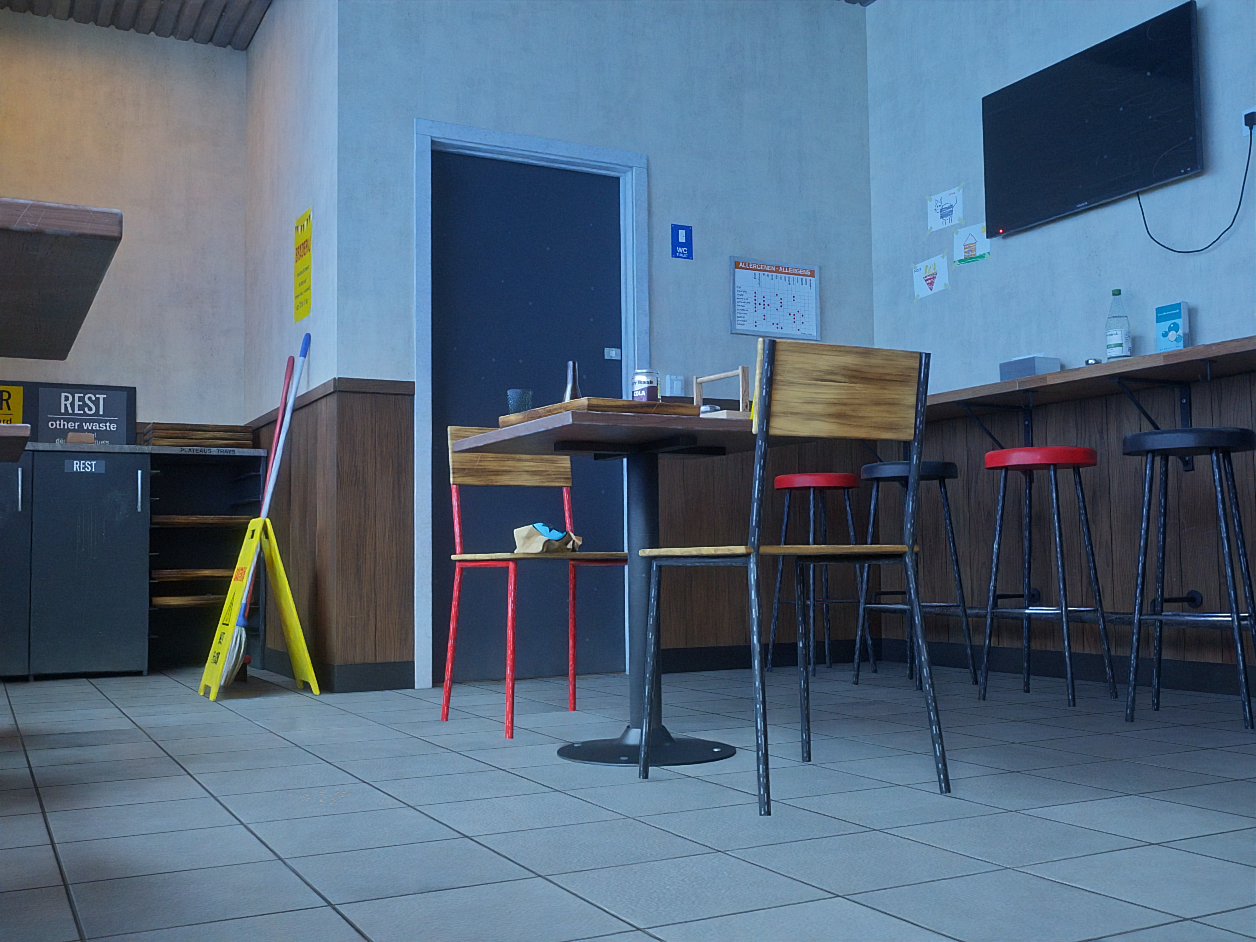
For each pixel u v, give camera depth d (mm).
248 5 5650
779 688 4375
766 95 5419
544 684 4625
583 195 5064
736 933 1510
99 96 5786
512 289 4893
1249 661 3935
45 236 1053
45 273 1185
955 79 5173
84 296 1287
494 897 1686
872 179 5640
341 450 4462
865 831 2065
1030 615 4027
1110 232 4451
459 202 4814
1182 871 1778
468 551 4741
